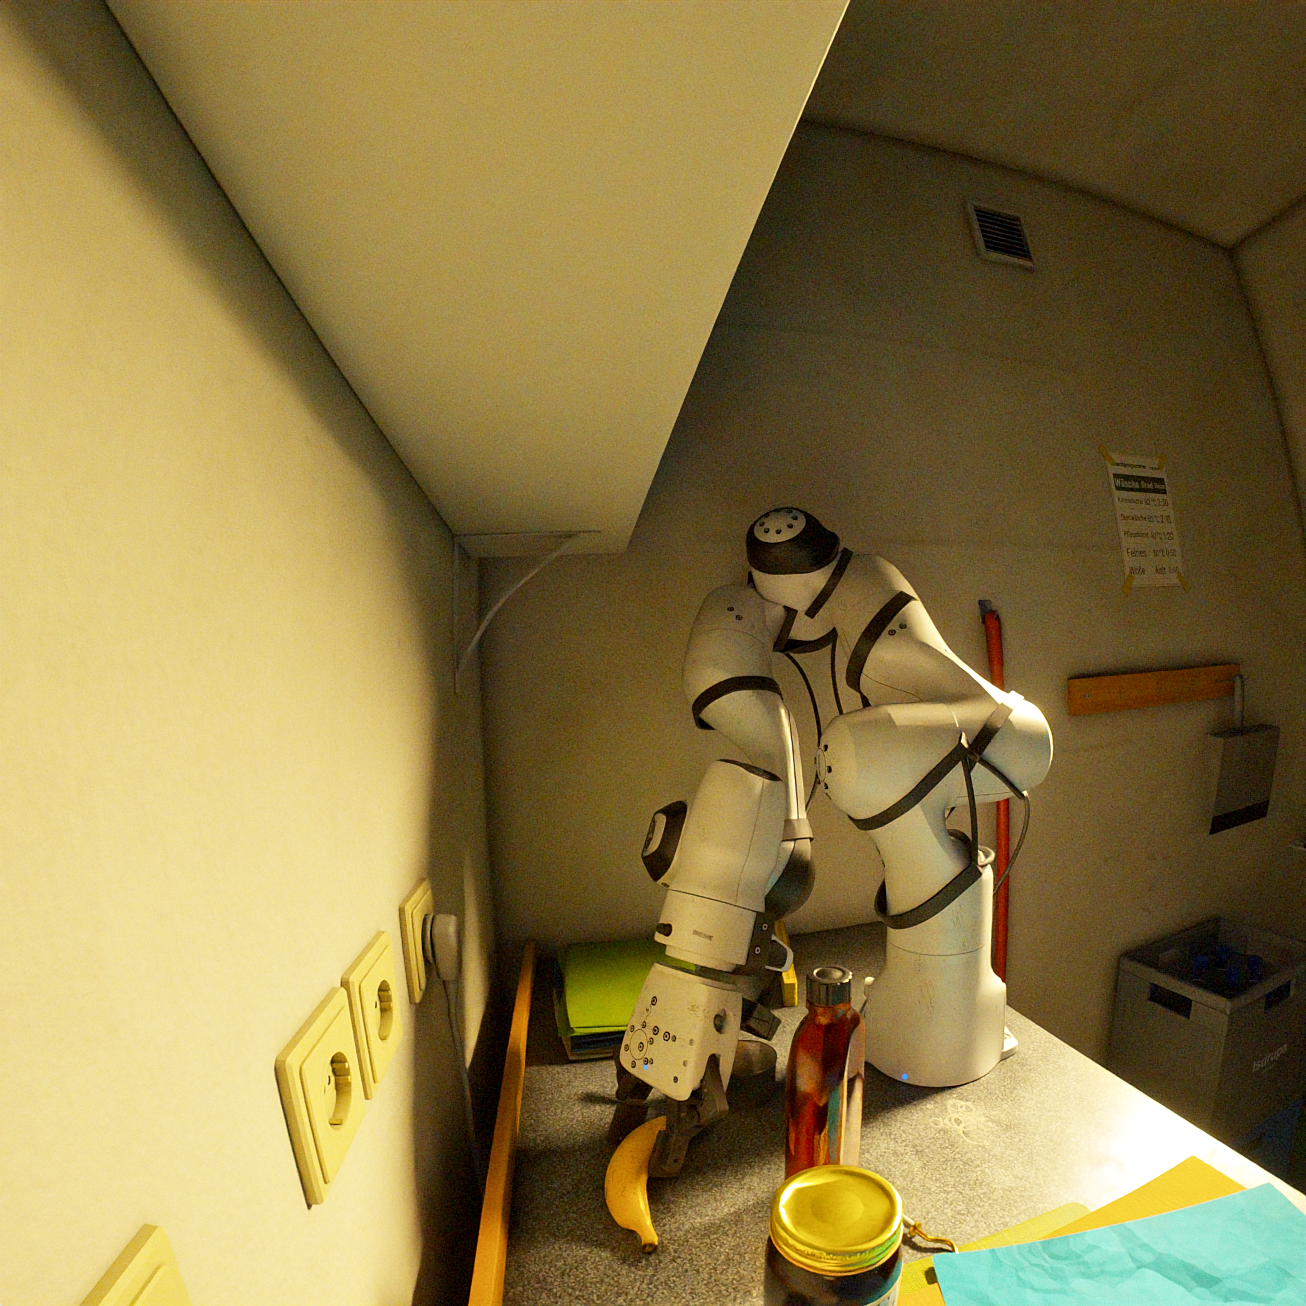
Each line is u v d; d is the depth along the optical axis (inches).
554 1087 22.66
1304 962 32.20
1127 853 42.96
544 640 38.42
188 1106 5.90
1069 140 42.95
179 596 7.39
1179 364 48.52
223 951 7.62
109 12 4.06
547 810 37.57
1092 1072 19.00
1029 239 46.25
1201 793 44.59
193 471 7.65
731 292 42.16
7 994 3.70
